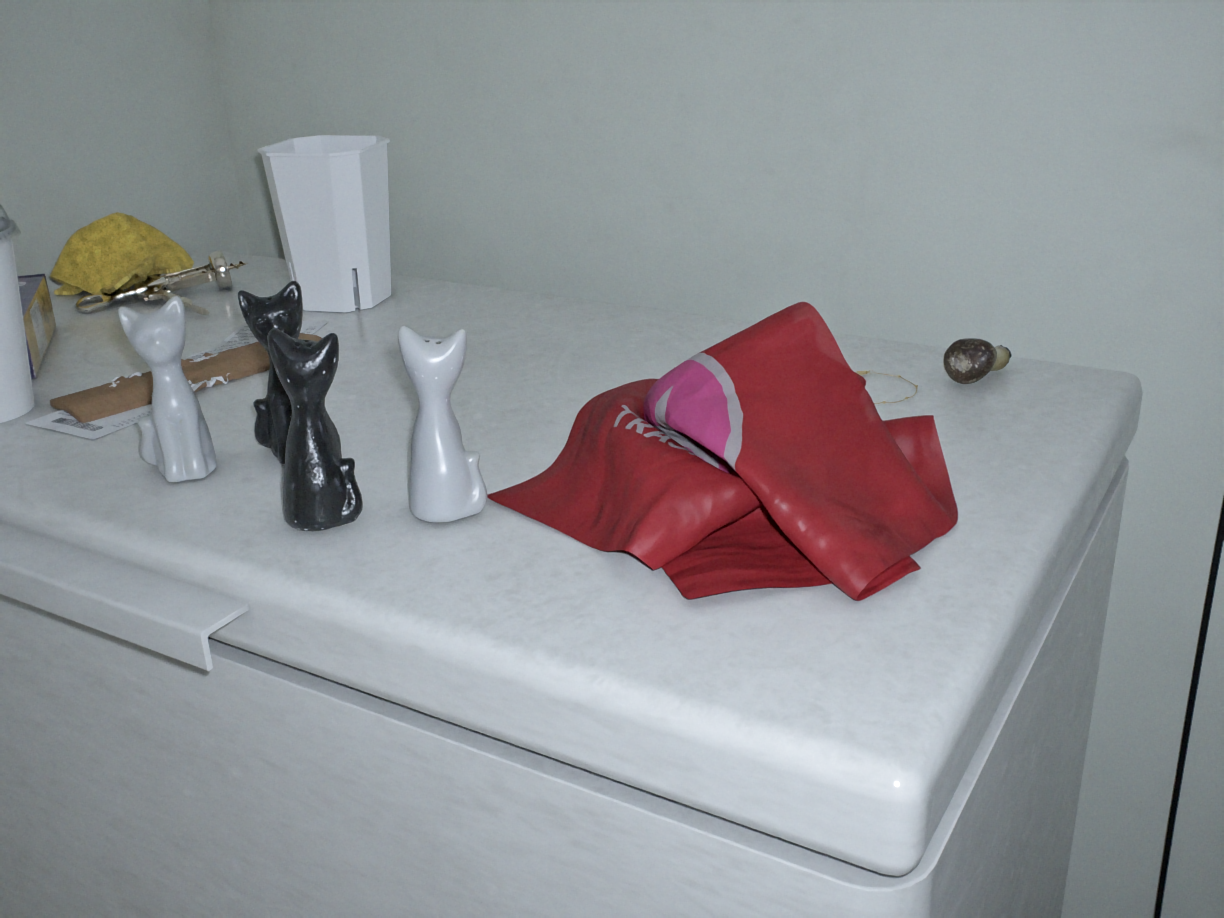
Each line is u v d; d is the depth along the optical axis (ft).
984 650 1.858
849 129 3.440
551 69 3.863
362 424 2.787
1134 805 3.753
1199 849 3.695
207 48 4.537
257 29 4.429
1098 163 3.138
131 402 2.926
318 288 3.607
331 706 2.168
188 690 2.391
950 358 2.872
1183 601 3.442
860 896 1.698
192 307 3.662
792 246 3.660
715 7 3.512
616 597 2.025
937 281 3.470
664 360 3.127
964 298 3.448
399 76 4.178
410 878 2.236
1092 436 2.585
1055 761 2.740
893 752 1.623
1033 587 2.067
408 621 1.990
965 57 3.211
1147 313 3.210
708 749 1.722
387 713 2.110
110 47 4.187
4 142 3.919
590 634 1.922
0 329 2.802
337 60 4.291
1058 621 2.373
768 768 1.677
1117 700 3.655
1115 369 3.305
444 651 1.944
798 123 3.511
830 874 1.717
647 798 1.880
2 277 2.778
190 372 3.086
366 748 2.160
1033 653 2.212
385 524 2.307
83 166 4.180
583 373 3.056
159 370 2.454
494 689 1.908
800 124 3.509
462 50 4.009
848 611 1.959
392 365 3.164
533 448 2.623
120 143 4.289
